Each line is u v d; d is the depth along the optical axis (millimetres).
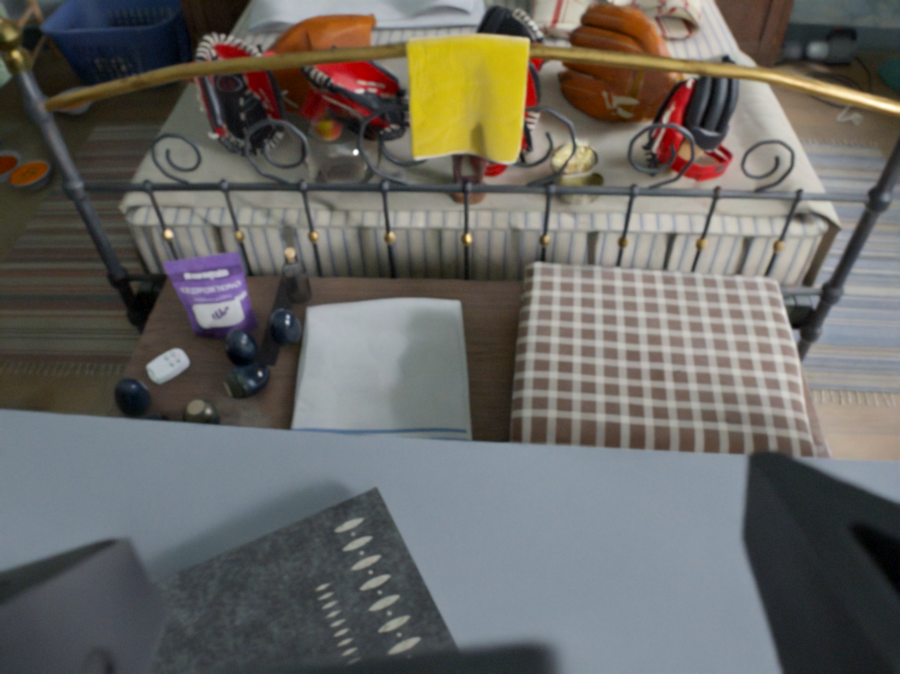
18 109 2750
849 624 68
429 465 553
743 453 829
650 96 1406
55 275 2053
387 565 483
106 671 83
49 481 549
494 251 1316
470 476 546
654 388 890
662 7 1699
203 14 2611
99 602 87
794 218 1264
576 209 1286
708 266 1310
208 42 1334
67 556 89
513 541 508
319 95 1331
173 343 1116
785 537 83
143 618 97
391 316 1113
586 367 914
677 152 1284
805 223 1258
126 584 94
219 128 1358
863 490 82
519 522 518
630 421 857
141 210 1329
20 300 1987
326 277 1340
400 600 466
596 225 1272
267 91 1404
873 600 68
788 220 1170
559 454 557
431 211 1299
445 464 553
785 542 83
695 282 1015
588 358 924
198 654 443
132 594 96
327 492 539
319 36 1448
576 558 498
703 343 936
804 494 84
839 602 70
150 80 1034
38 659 74
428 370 1057
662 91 1397
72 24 2814
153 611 100
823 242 1336
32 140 2581
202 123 1516
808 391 1020
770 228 1257
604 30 1453
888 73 2731
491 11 1372
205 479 549
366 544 494
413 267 1356
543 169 1372
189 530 519
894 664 61
